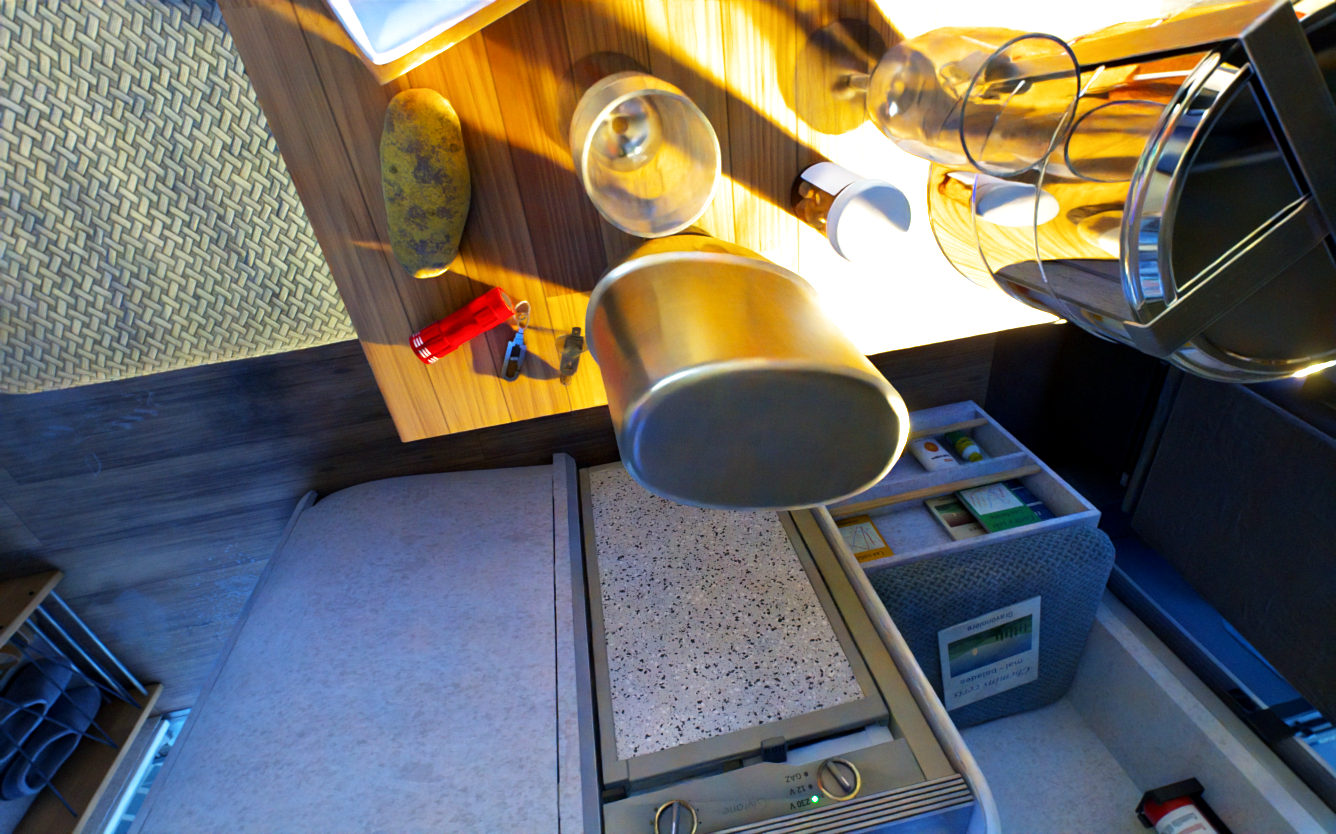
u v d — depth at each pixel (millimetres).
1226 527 1151
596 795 831
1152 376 1358
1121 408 1469
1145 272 221
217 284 631
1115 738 1346
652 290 291
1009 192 286
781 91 384
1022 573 1178
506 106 359
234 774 826
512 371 441
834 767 827
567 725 894
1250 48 191
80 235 587
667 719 916
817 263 446
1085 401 1577
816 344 254
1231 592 1159
